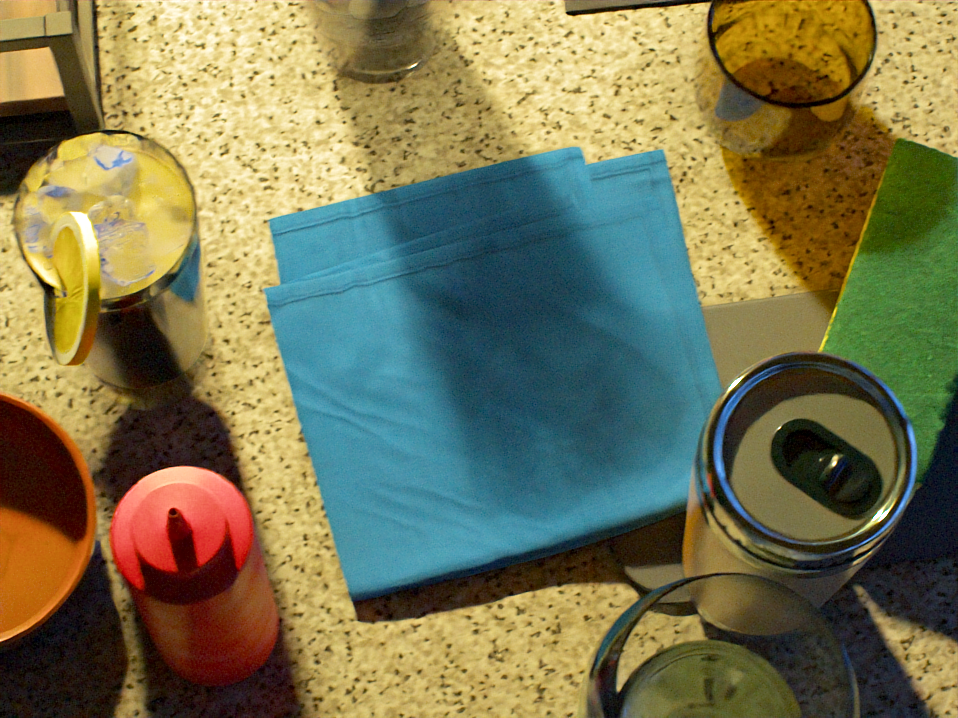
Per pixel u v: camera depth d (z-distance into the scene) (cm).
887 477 96.1
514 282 116.6
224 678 109.1
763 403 97.0
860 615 112.3
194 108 119.7
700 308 116.3
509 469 113.7
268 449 114.3
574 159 118.9
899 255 113.0
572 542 112.0
